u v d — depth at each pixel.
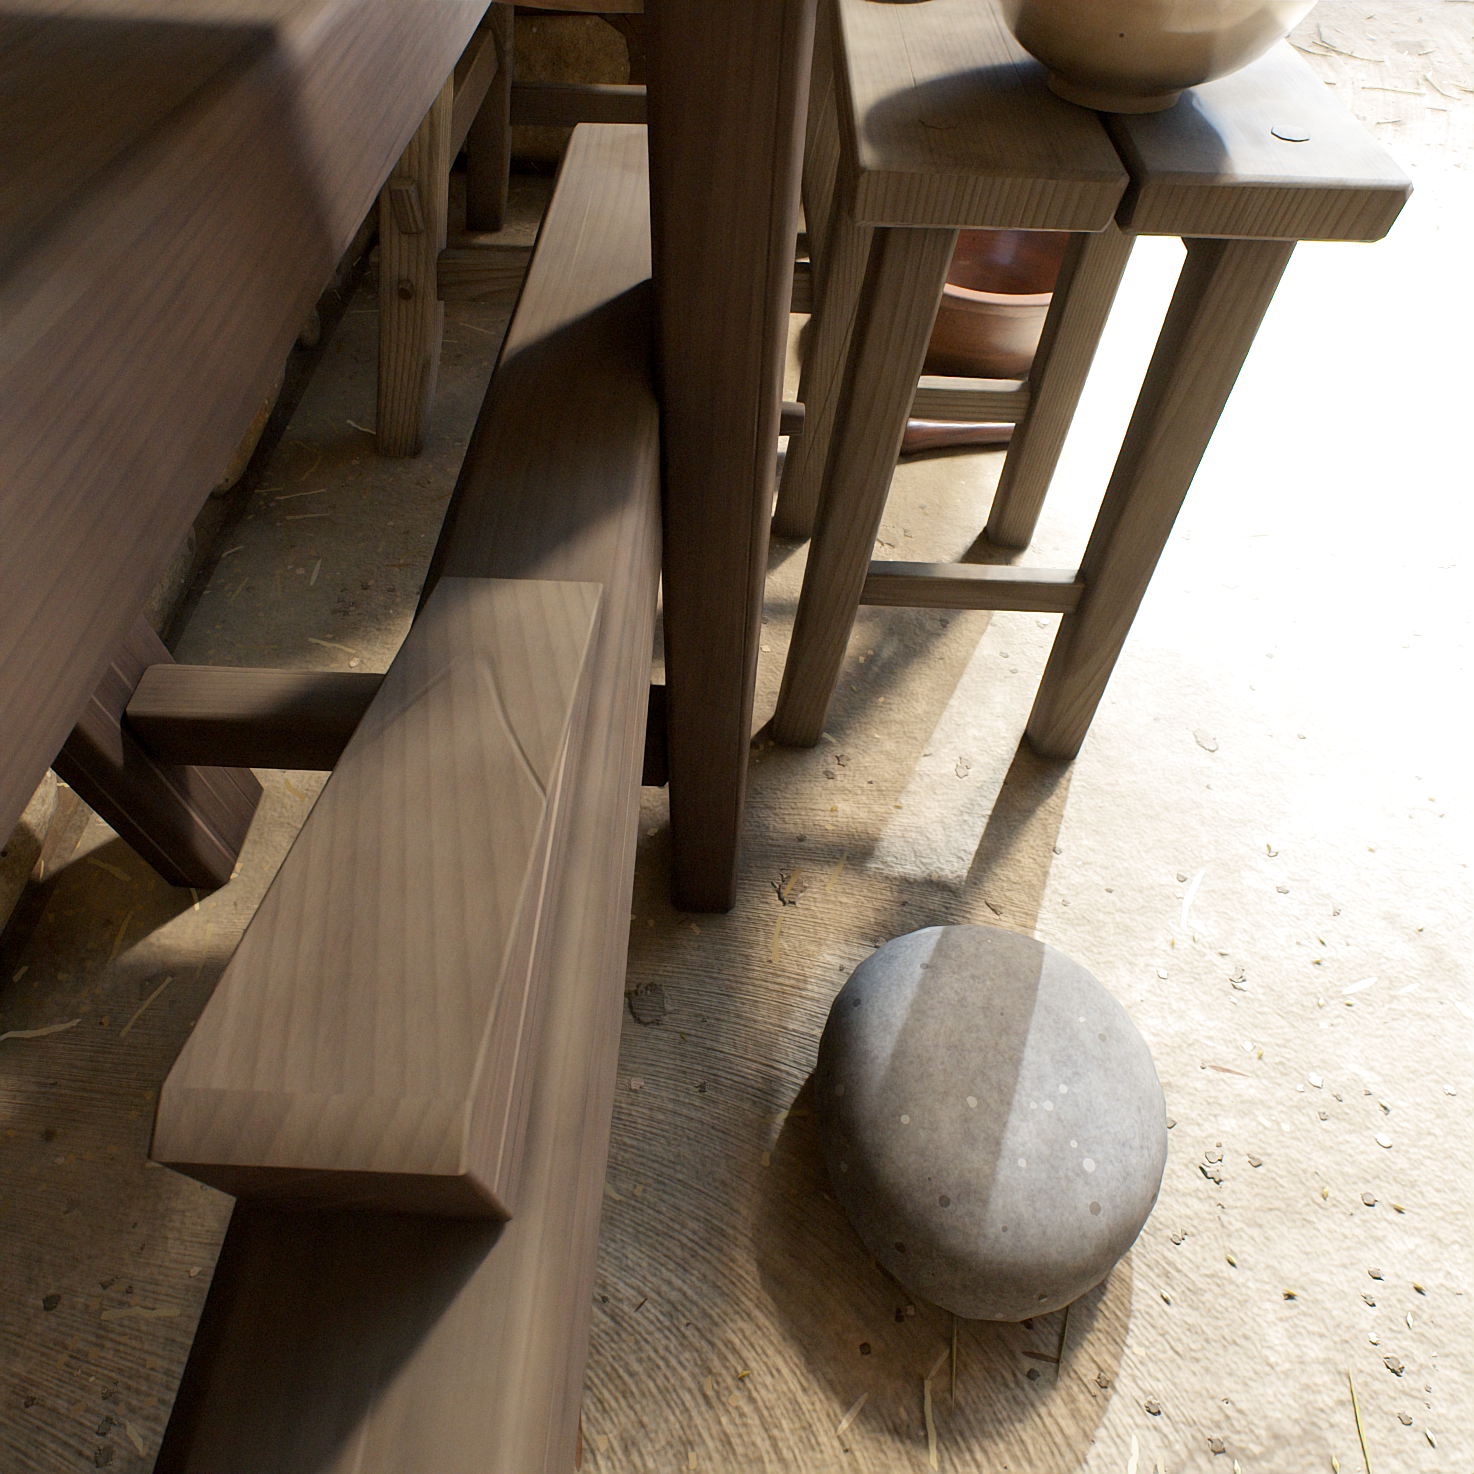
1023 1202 0.505
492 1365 0.165
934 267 0.480
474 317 1.172
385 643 0.849
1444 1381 0.537
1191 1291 0.560
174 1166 0.143
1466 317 1.217
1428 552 0.949
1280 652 0.864
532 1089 0.193
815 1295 0.555
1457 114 1.608
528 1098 0.187
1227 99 0.466
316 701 0.572
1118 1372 0.536
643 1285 0.556
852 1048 0.564
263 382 0.231
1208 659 0.857
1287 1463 0.513
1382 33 1.835
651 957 0.678
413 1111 0.142
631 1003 0.657
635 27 1.249
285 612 0.870
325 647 0.845
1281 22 0.398
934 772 0.777
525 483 0.306
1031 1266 0.496
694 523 0.388
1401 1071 0.640
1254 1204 0.589
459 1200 0.159
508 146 1.182
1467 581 0.925
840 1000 0.599
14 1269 0.555
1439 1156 0.608
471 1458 0.157
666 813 0.749
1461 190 1.434
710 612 0.432
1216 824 0.753
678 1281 0.558
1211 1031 0.653
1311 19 1.876
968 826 0.747
